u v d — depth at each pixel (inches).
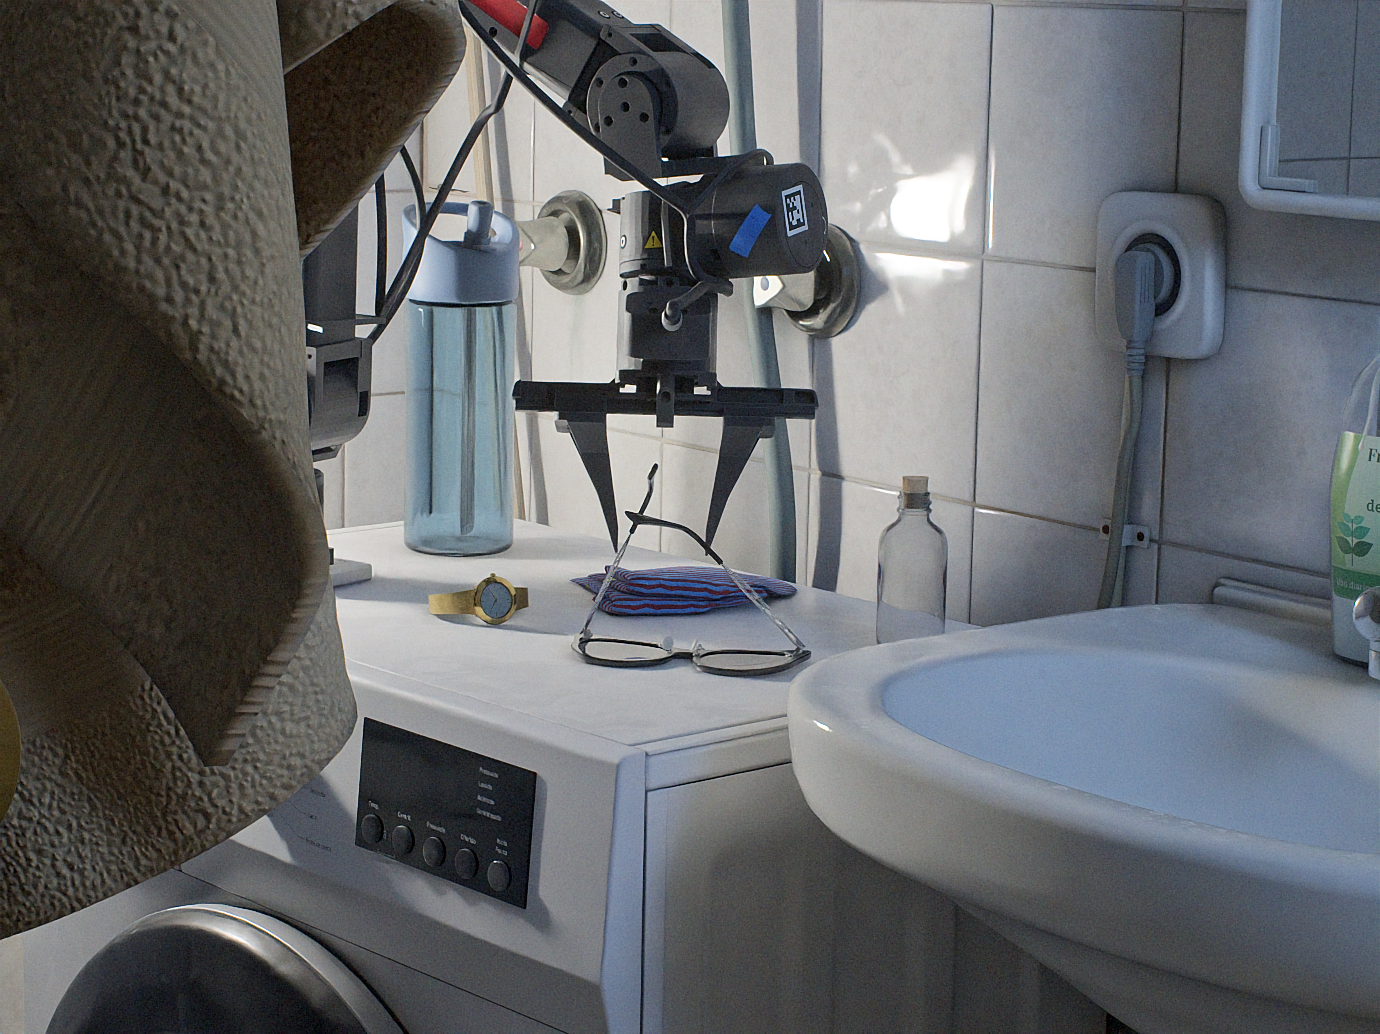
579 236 85.99
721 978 64.24
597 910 61.72
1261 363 68.54
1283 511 68.47
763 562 82.19
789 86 79.64
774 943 65.12
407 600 75.46
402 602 75.21
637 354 66.65
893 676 61.61
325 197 31.42
